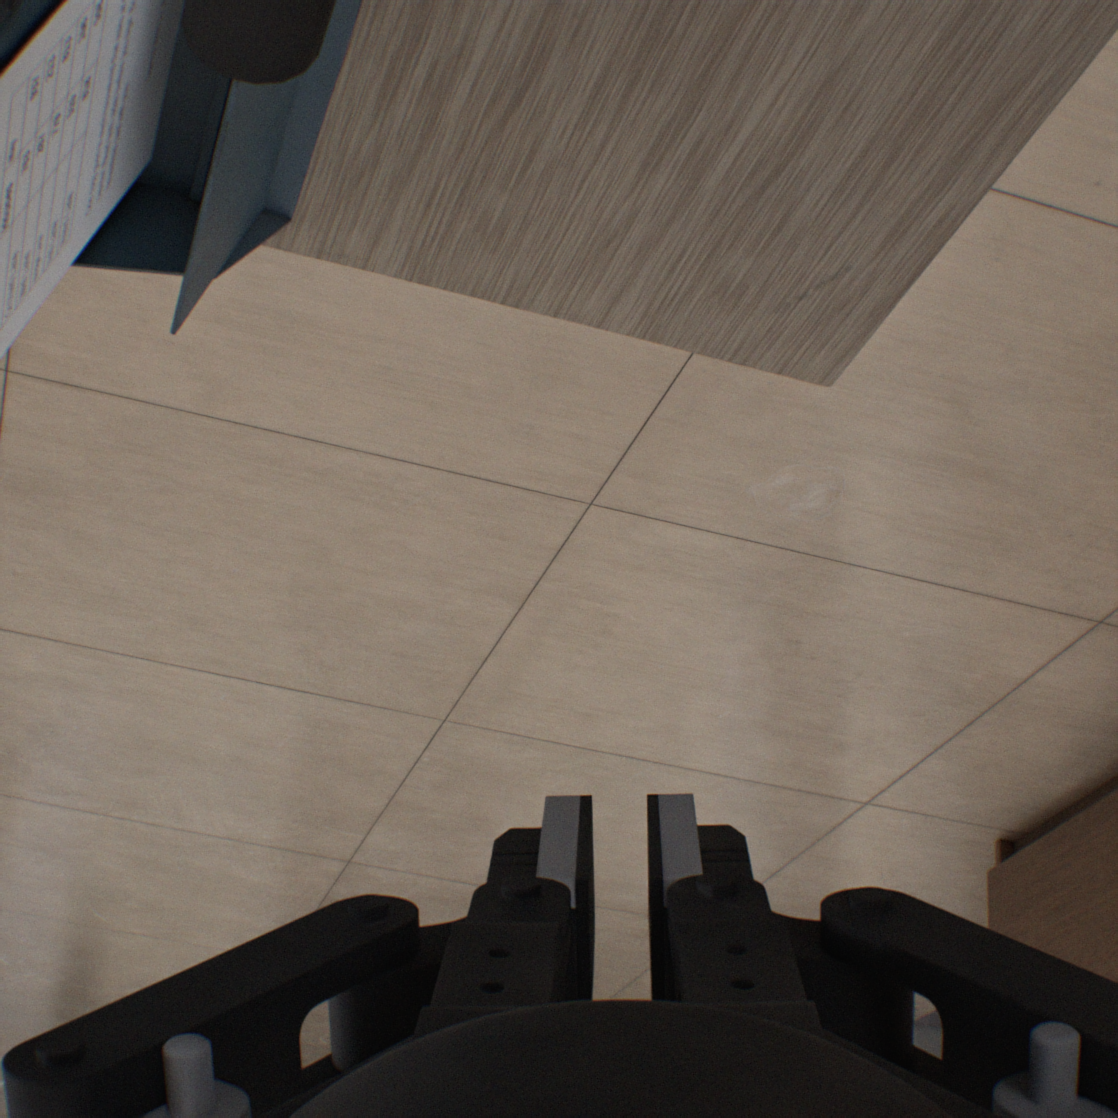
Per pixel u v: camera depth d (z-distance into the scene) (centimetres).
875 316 96.1
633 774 344.6
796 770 337.3
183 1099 19.3
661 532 267.8
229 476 263.9
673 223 91.1
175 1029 19.7
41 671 326.8
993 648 290.5
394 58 82.7
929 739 321.4
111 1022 19.9
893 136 84.4
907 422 238.8
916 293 215.7
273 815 378.1
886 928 21.9
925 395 233.3
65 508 275.6
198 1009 20.2
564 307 97.7
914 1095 14.1
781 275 93.9
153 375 243.2
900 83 81.4
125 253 88.4
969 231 205.4
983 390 231.3
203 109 85.6
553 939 20.6
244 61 51.0
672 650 299.7
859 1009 22.2
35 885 431.9
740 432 244.0
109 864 413.8
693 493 258.0
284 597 294.6
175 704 334.2
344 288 223.9
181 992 20.6
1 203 70.7
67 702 337.6
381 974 22.3
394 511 268.7
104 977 495.4
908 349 225.3
